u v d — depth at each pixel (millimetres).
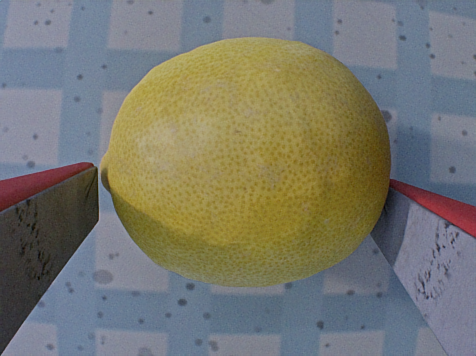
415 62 143
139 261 132
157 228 84
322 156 77
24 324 127
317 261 87
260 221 78
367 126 82
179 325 132
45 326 127
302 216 78
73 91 131
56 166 129
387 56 142
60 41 131
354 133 80
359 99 85
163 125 81
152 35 134
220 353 133
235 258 83
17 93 129
